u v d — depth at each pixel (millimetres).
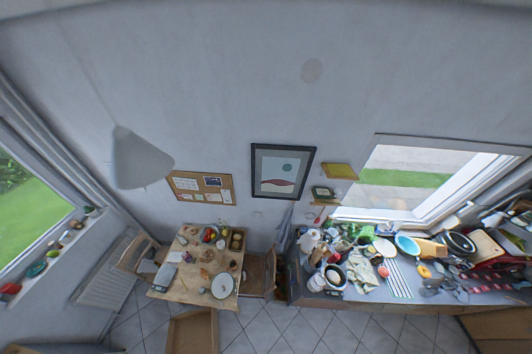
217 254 1413
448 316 1492
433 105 652
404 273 1172
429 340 1356
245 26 550
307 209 1288
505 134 685
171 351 1330
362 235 1300
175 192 1297
